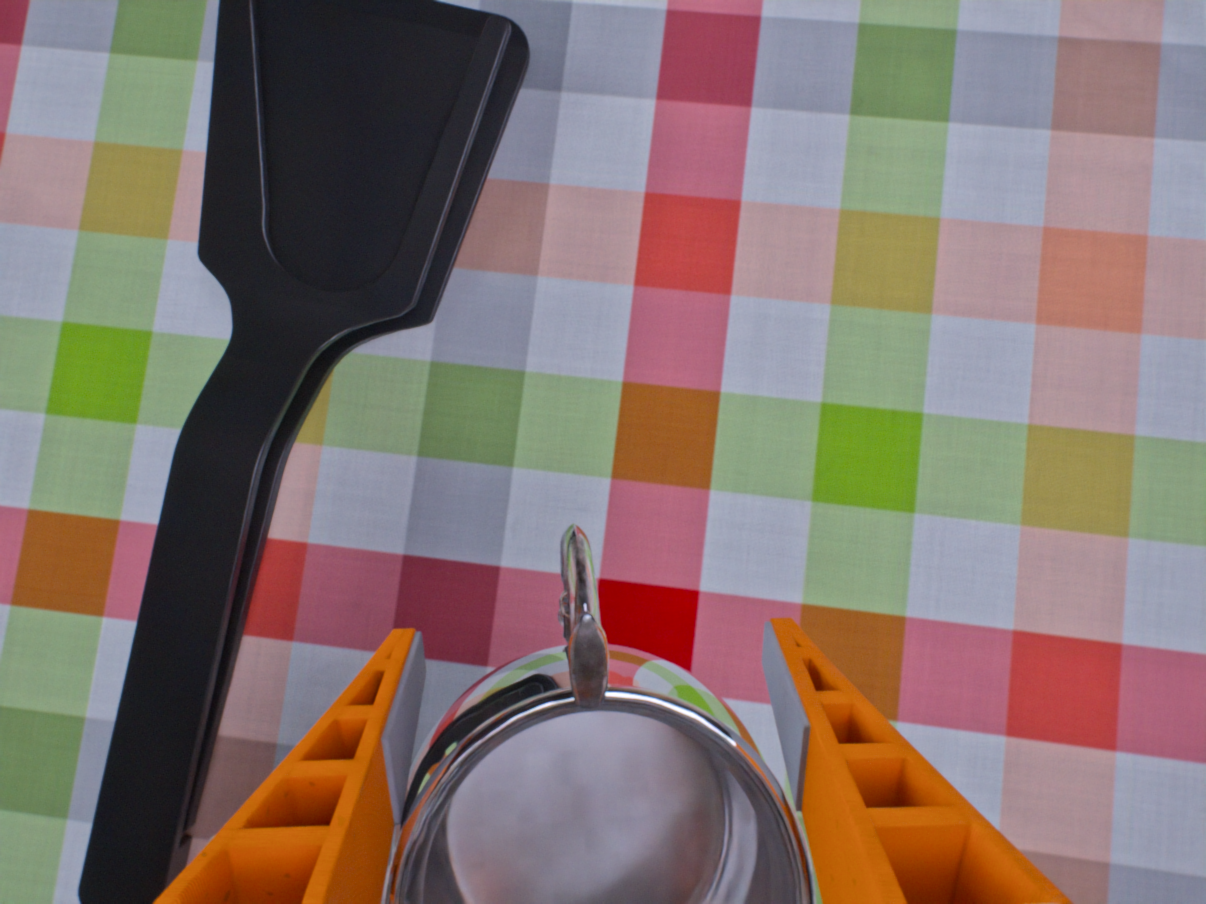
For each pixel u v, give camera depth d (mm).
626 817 199
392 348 289
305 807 130
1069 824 261
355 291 270
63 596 288
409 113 286
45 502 291
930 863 120
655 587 276
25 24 310
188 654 258
